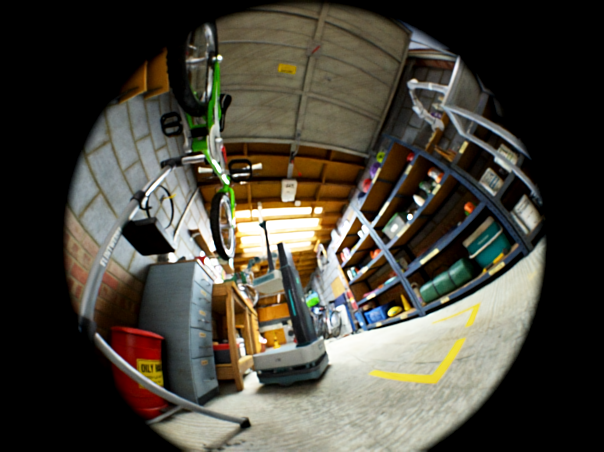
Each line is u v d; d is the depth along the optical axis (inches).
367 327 73.10
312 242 153.11
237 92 32.41
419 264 43.07
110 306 10.57
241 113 39.52
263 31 14.32
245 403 16.76
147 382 4.34
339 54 25.82
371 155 76.97
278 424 9.87
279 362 28.52
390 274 70.94
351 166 82.31
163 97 18.89
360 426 6.80
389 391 11.37
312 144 57.23
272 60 25.58
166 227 34.34
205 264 58.71
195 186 61.01
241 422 8.99
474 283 23.18
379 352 29.81
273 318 263.12
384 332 51.11
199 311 27.86
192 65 5.51
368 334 63.71
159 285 24.57
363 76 34.09
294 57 25.96
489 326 8.13
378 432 4.95
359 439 4.87
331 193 104.01
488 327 8.17
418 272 57.60
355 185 97.22
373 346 38.14
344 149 62.53
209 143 13.04
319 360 31.11
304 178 87.35
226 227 27.43
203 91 26.47
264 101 38.37
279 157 67.04
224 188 28.65
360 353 36.53
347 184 94.96
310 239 137.94
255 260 62.60
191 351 18.91
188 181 52.65
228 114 38.05
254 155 62.49
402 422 4.88
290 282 44.07
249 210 95.29
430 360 12.98
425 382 8.95
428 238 51.64
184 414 8.12
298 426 9.15
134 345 9.23
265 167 74.39
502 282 13.10
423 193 50.87
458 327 15.81
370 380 17.04
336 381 21.83
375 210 80.60
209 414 7.03
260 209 87.19
